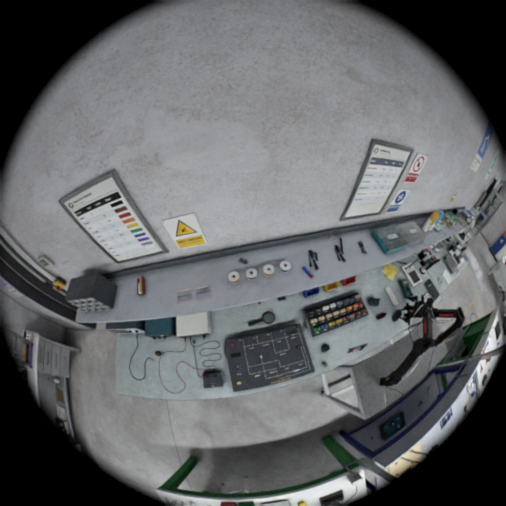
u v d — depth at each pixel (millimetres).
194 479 594
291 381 781
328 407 1188
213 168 478
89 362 1333
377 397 615
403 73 216
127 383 713
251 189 577
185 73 237
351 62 236
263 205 651
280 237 850
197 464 762
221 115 352
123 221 526
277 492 317
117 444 664
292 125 409
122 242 606
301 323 996
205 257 812
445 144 441
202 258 813
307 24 151
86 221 456
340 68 259
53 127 155
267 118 382
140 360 831
